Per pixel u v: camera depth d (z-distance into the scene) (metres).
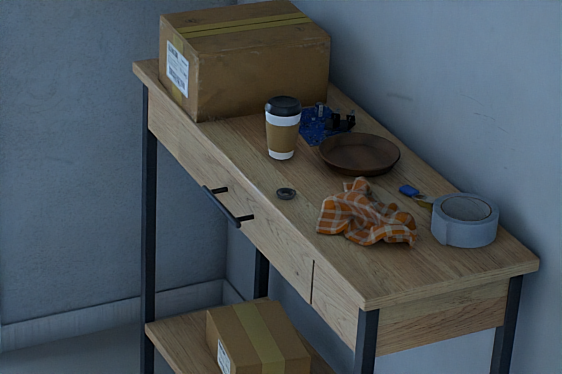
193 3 3.559
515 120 2.694
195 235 3.855
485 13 2.716
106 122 3.597
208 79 3.006
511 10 2.645
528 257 2.674
